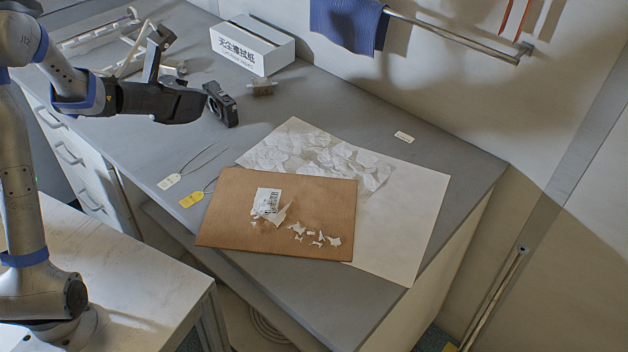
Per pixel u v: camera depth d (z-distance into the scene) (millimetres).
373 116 1163
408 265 852
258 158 1038
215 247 863
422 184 1000
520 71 928
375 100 1211
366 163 1039
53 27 1473
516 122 994
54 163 1710
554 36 849
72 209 900
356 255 864
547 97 919
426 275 982
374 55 1159
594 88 851
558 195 1019
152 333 729
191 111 1010
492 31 923
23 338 692
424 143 1096
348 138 1100
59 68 693
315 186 976
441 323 1596
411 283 825
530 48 885
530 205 1085
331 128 1124
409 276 835
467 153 1077
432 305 1326
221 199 945
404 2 1021
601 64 822
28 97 1408
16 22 550
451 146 1092
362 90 1241
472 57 982
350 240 883
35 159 1645
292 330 1120
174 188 968
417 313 1164
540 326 1278
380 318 777
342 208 937
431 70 1069
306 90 1232
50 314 631
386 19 1031
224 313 1516
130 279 795
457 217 938
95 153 1232
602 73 828
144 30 850
